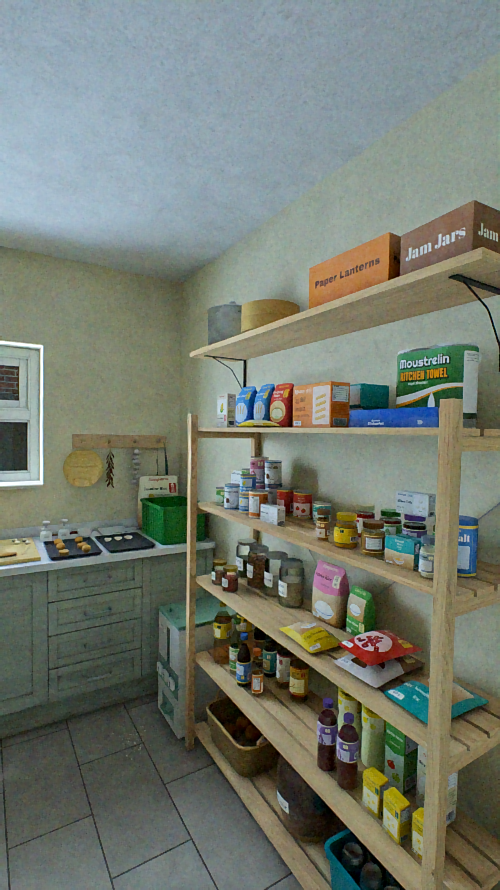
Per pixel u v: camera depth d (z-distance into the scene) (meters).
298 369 1.970
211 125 1.505
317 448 1.860
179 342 3.139
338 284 1.374
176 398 3.146
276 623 1.613
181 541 2.578
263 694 1.806
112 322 2.888
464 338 1.286
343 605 1.573
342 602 1.570
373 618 1.481
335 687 1.771
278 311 1.773
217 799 1.825
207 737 2.057
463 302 1.266
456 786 1.213
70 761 2.018
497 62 1.193
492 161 1.209
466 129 1.274
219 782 1.916
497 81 1.194
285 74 1.282
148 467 3.059
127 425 2.969
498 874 1.097
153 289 3.023
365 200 1.617
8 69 1.275
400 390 1.249
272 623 1.613
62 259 2.712
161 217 2.169
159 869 1.524
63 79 1.311
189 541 2.064
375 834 1.175
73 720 2.306
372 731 1.393
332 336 1.747
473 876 1.068
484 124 1.227
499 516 1.201
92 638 2.318
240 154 1.662
